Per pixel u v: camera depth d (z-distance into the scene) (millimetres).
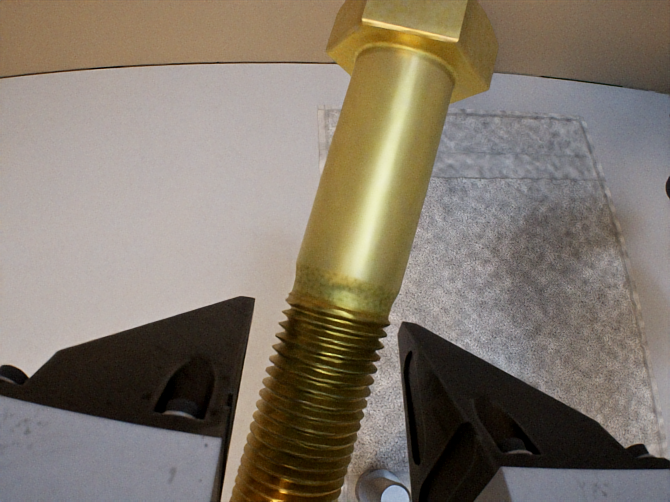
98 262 365
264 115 430
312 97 442
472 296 375
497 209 407
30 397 60
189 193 394
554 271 389
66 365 71
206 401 75
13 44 392
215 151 411
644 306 389
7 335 337
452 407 86
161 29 404
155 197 390
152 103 427
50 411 57
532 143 439
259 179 404
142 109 423
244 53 441
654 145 462
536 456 72
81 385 67
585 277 390
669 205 433
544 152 436
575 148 442
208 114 426
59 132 408
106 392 67
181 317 101
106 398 65
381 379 345
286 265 377
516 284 382
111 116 418
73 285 356
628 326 376
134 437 57
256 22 406
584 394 352
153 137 412
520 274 386
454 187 412
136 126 416
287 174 408
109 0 365
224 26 408
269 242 383
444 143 429
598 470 67
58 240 369
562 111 464
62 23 380
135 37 409
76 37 398
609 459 73
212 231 383
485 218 403
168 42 419
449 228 396
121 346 82
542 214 409
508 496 61
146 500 51
